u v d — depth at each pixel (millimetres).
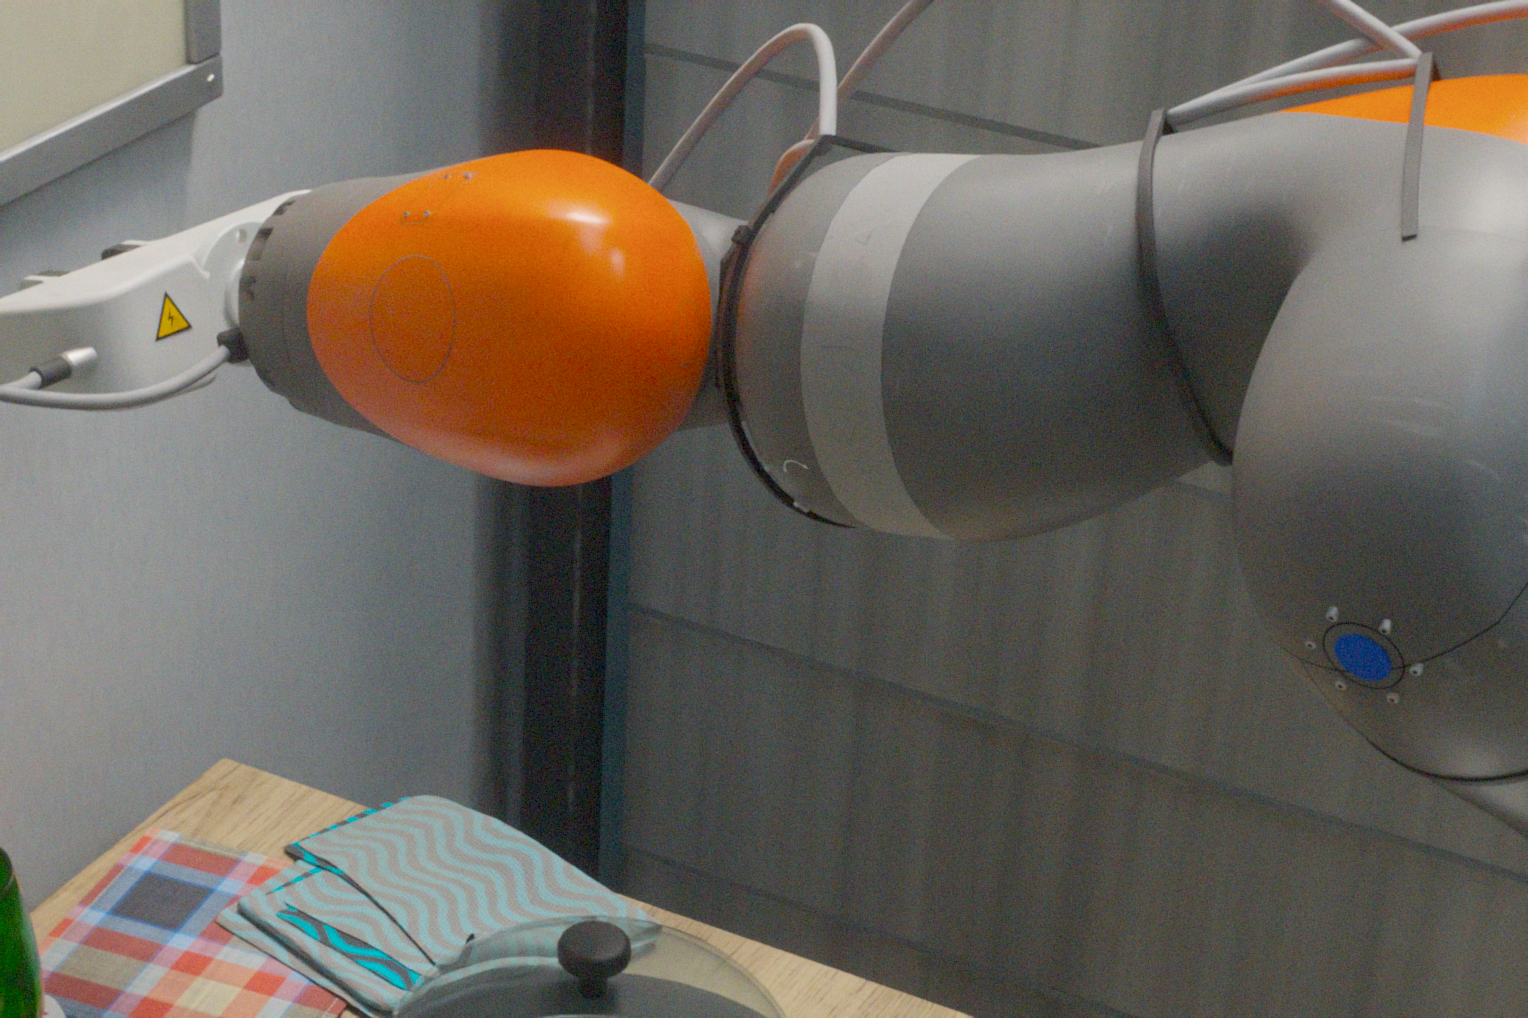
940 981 1963
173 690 1635
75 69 1397
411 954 1445
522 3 1793
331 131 1634
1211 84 1598
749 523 1869
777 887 1989
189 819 1548
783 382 1006
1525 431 844
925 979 1968
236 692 1697
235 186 1562
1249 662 1746
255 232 1246
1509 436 843
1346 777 1749
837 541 1844
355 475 1757
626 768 2006
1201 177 964
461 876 1501
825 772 1929
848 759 1916
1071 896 1881
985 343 966
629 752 1999
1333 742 1743
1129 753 1811
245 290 1189
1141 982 1884
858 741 1906
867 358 983
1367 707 887
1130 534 1746
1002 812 1878
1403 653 860
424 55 1704
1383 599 853
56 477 1484
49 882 1573
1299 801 1770
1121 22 1607
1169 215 962
